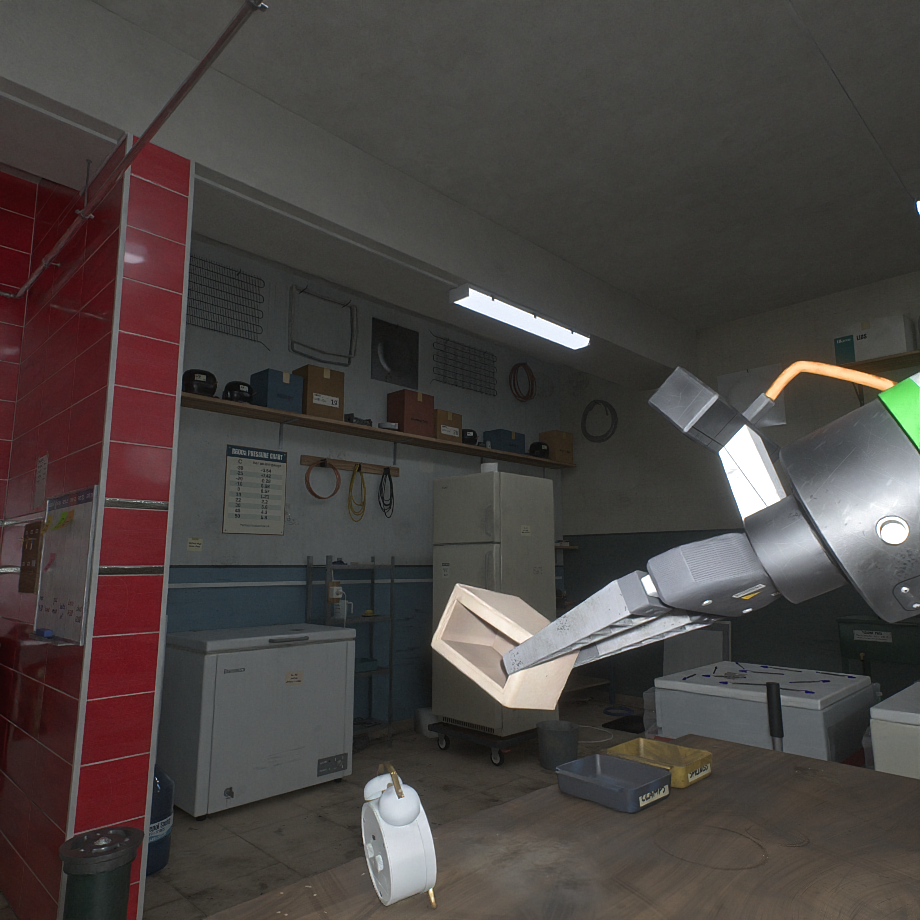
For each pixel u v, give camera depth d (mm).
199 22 2552
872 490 293
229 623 4094
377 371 5129
